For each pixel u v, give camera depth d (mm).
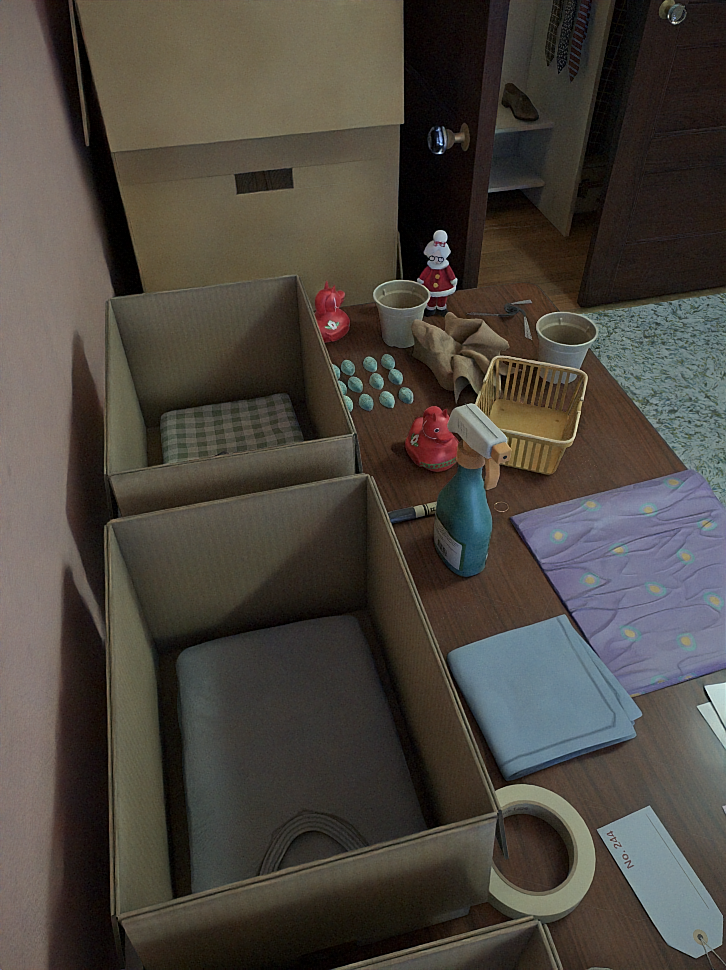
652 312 2702
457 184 1482
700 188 2493
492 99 1307
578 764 746
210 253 1482
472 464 809
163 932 468
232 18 1203
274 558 773
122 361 975
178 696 767
